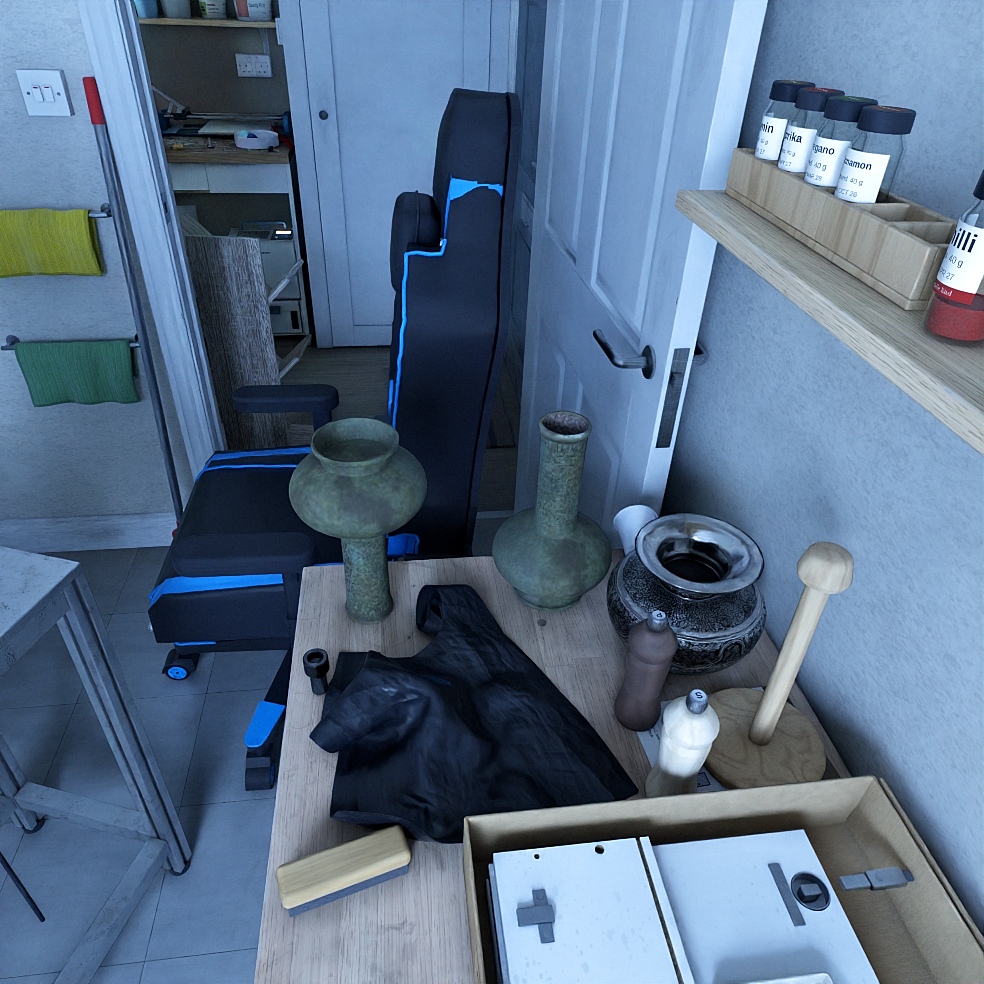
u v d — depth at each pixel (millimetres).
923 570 733
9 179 1654
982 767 669
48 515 2175
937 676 721
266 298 2345
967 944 625
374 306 3391
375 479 856
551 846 741
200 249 2259
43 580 994
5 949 1342
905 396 747
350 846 714
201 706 1792
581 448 917
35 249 1679
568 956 614
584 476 1547
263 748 1578
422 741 802
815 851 762
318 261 3244
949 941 646
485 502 2518
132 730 1222
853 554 846
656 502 1229
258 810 1578
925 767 744
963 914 638
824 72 857
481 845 722
